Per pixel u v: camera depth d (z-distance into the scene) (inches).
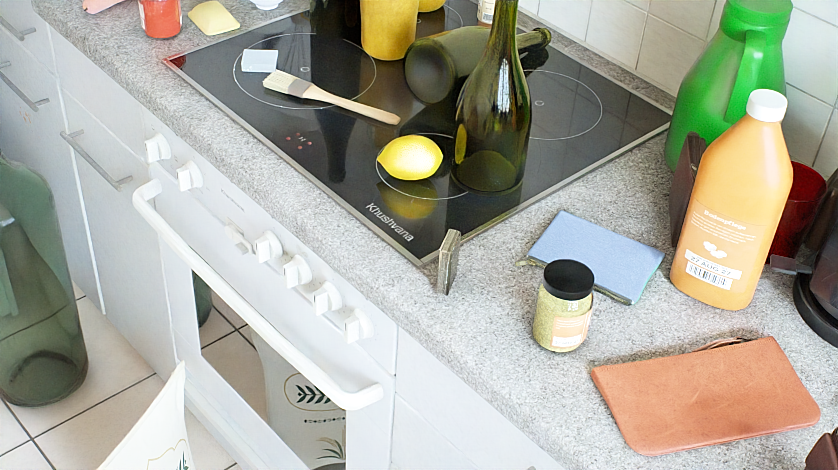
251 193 54.63
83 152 70.77
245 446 73.18
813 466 38.76
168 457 67.83
